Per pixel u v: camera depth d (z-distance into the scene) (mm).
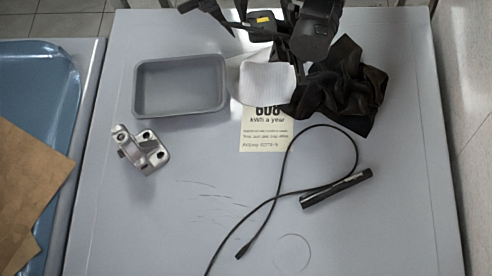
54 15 2261
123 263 826
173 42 1024
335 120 940
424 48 1015
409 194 876
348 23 1045
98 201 874
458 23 913
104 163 908
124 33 1037
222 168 900
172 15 1057
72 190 895
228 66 995
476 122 809
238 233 847
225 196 876
